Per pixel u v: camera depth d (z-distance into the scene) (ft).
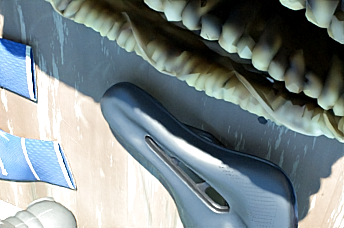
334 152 1.959
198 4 1.204
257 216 2.005
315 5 0.904
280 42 1.194
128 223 2.637
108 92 2.032
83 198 2.652
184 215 2.200
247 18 1.210
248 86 1.408
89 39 2.068
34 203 0.442
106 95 2.040
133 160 2.365
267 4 1.282
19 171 2.635
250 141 2.071
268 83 1.448
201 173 2.035
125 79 2.118
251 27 1.249
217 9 1.224
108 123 2.090
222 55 1.530
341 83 1.181
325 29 1.300
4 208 2.962
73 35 2.085
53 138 2.475
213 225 2.149
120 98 2.001
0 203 2.947
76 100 2.281
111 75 2.132
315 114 1.317
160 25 1.555
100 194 2.585
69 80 2.229
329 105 1.198
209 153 2.010
